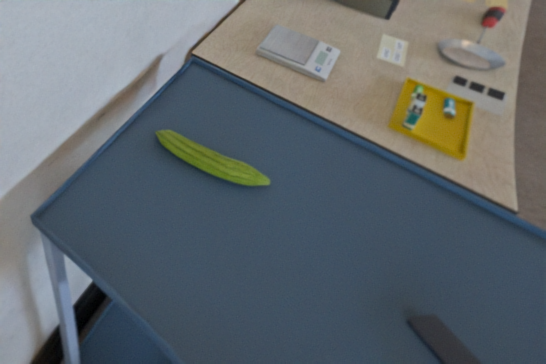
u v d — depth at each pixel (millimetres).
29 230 767
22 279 819
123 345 1067
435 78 961
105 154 716
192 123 769
